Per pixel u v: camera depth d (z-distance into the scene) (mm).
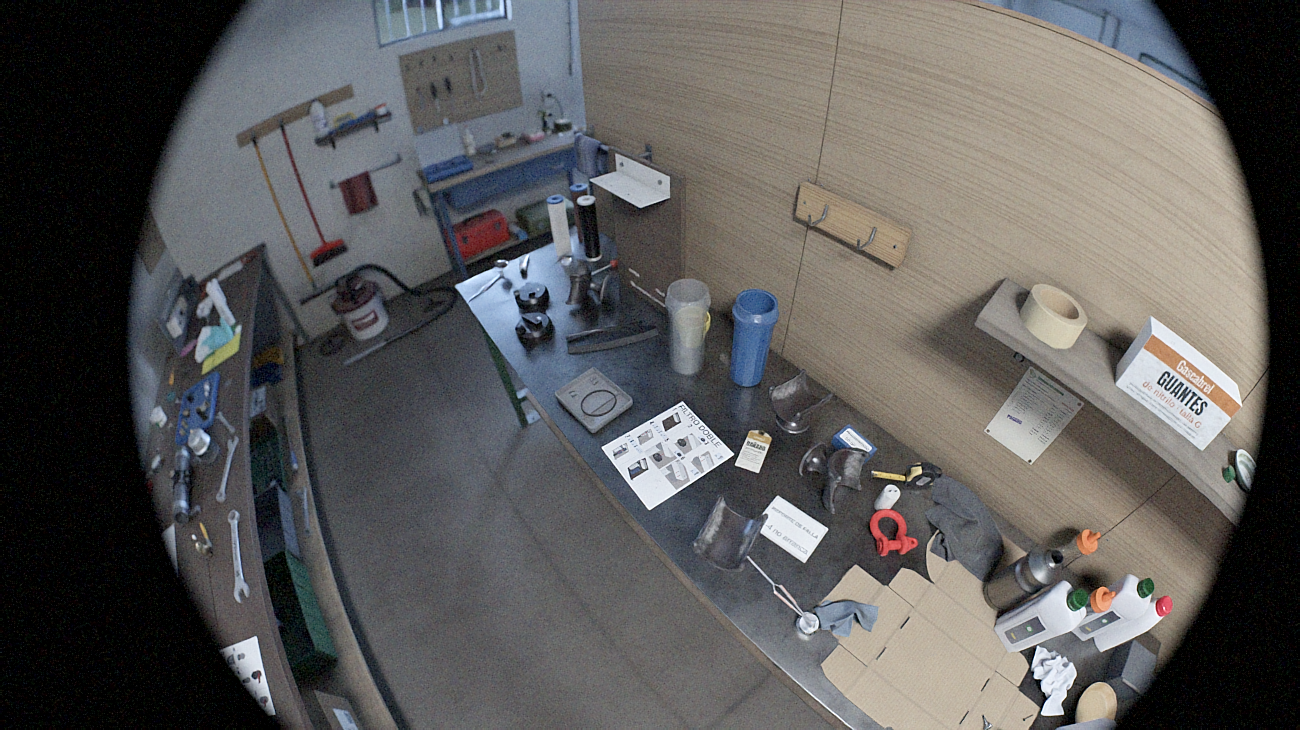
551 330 1371
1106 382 522
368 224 2472
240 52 1248
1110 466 659
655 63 1145
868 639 740
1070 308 595
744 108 1006
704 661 1374
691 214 1359
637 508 961
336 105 1907
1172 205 418
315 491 1707
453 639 1340
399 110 2223
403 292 2914
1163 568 572
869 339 1057
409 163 2468
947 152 702
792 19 784
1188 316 452
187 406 1006
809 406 1098
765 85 927
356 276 2380
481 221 2831
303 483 1516
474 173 2428
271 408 1724
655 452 1073
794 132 937
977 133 641
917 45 635
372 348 2429
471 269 3128
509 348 1322
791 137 950
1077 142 510
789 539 909
